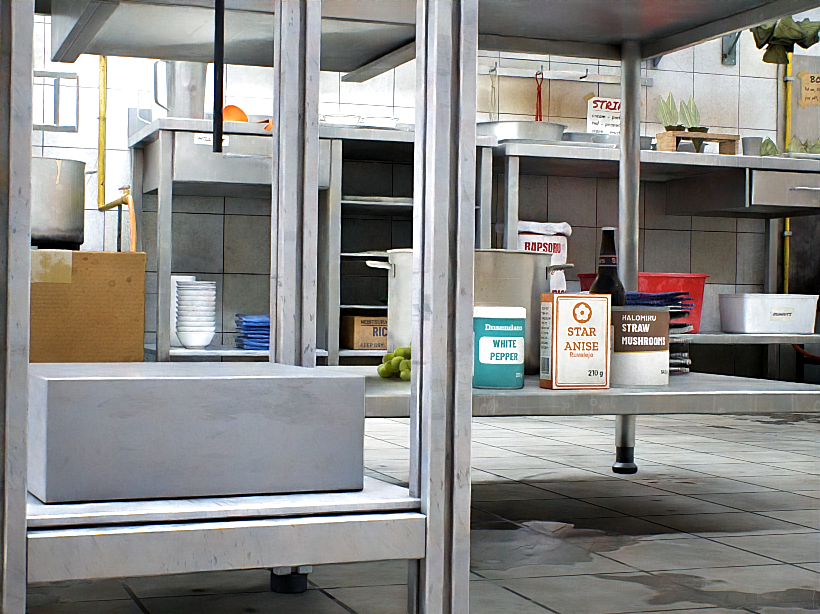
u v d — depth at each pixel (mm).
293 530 1152
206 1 1687
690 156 4768
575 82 5323
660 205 5444
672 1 2342
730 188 4952
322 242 4567
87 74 4737
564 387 1947
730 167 4840
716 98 5521
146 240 4805
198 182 4266
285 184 1543
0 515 1064
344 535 1169
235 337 4907
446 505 1212
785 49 5265
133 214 4132
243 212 4913
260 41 1961
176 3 1675
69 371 1249
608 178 5337
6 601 1059
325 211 4540
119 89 4772
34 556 1069
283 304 1543
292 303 1547
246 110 4914
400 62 2043
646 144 5198
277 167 1564
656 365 1990
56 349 1706
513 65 5240
